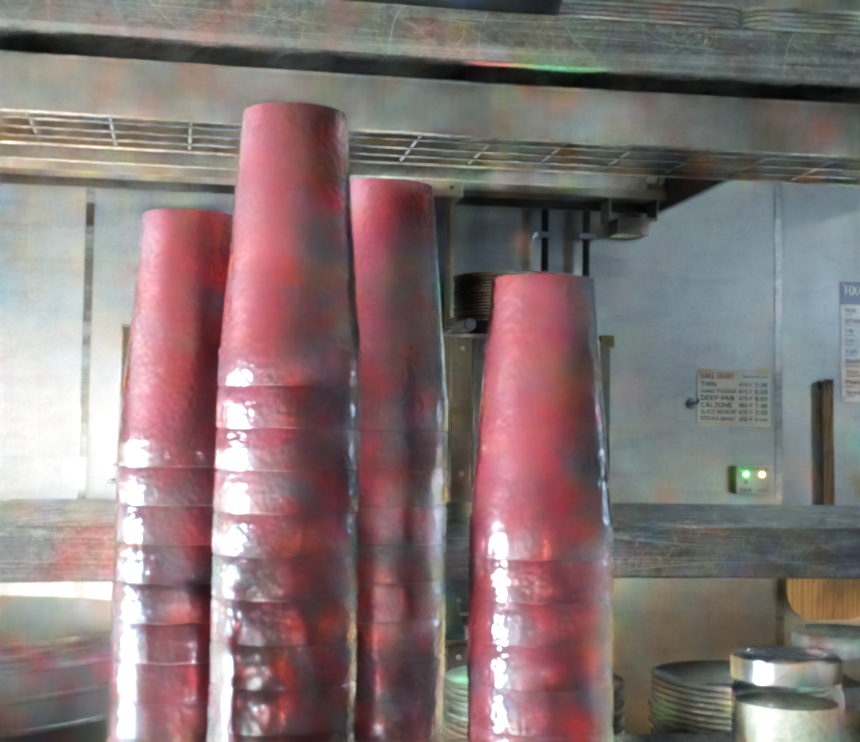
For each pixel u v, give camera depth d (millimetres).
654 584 4913
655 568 1215
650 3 1513
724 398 5000
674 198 4797
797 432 5046
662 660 4901
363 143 1495
